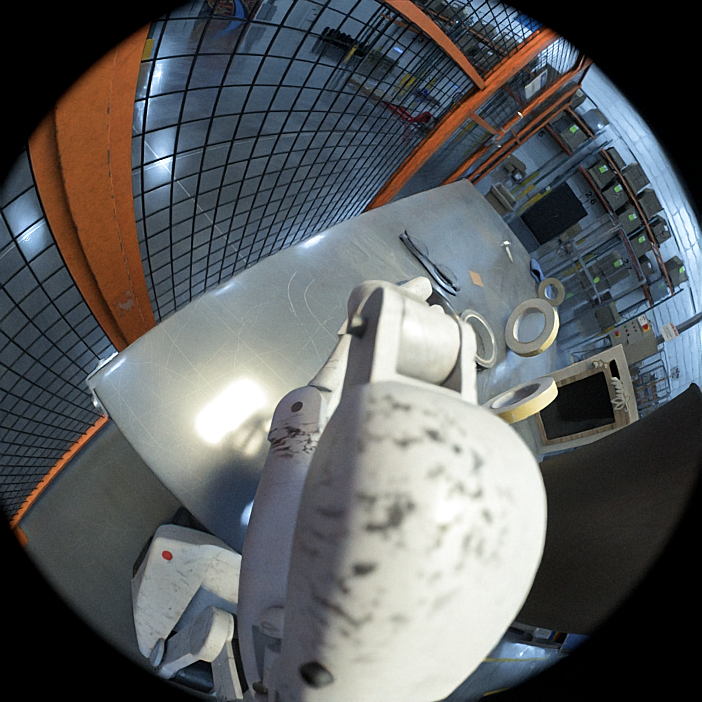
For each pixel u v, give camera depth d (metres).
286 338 0.268
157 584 0.394
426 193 0.568
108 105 0.102
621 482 0.098
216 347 0.231
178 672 0.212
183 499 0.171
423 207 0.524
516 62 0.409
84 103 0.077
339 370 0.088
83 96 0.069
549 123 5.864
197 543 0.527
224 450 0.203
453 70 7.250
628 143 4.252
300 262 0.310
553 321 0.390
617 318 7.353
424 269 0.428
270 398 0.239
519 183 9.424
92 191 0.170
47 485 0.445
